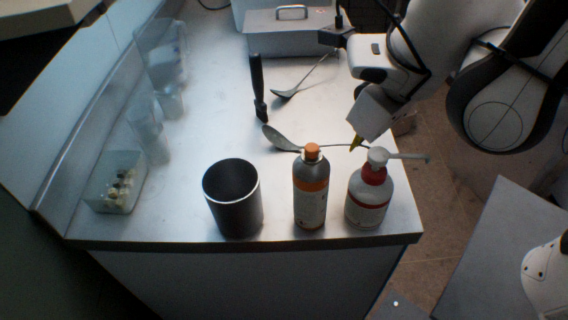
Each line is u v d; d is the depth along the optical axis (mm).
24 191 446
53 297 491
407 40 322
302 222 492
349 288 667
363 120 439
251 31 805
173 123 709
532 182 1236
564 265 348
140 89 818
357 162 597
